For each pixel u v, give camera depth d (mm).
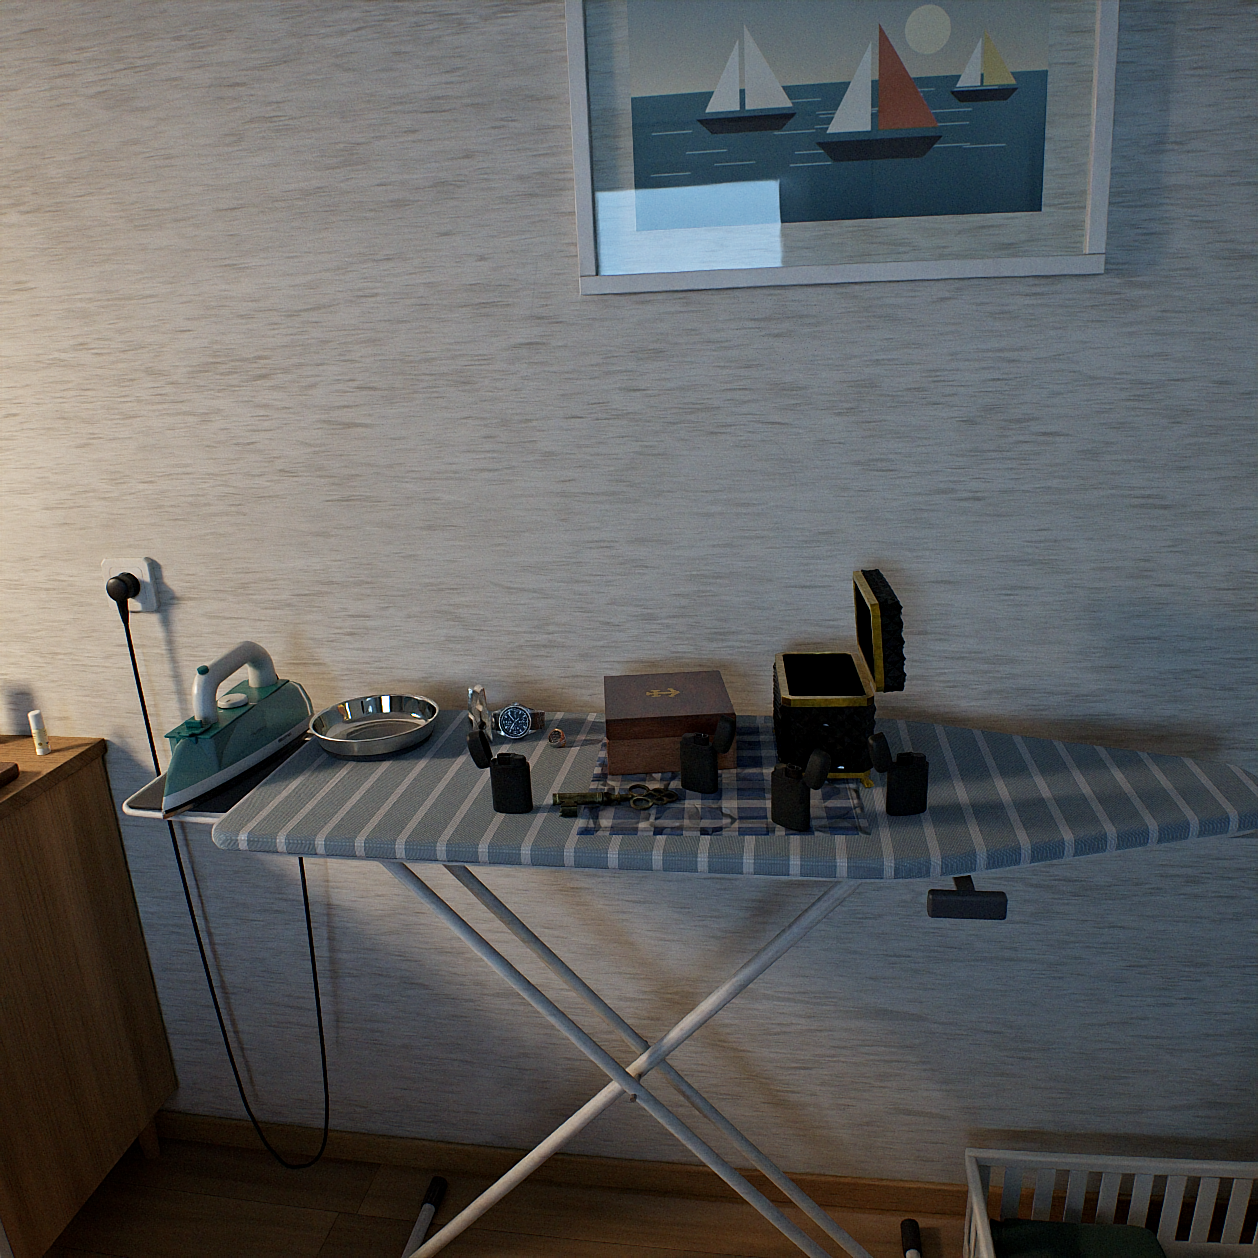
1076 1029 1458
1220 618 1255
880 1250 1524
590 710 1430
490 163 1234
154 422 1406
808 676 1247
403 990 1629
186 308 1350
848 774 1114
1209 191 1118
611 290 1236
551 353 1292
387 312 1309
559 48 1183
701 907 1495
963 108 1127
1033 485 1245
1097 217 1126
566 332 1281
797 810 1018
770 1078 1567
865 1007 1502
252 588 1458
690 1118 1614
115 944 1608
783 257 1206
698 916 1501
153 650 1515
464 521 1377
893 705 1357
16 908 1394
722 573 1341
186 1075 1765
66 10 1257
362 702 1368
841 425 1261
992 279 1184
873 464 1269
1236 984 1398
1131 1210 1439
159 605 1490
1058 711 1324
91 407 1414
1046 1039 1471
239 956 1663
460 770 1209
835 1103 1562
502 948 1573
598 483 1332
